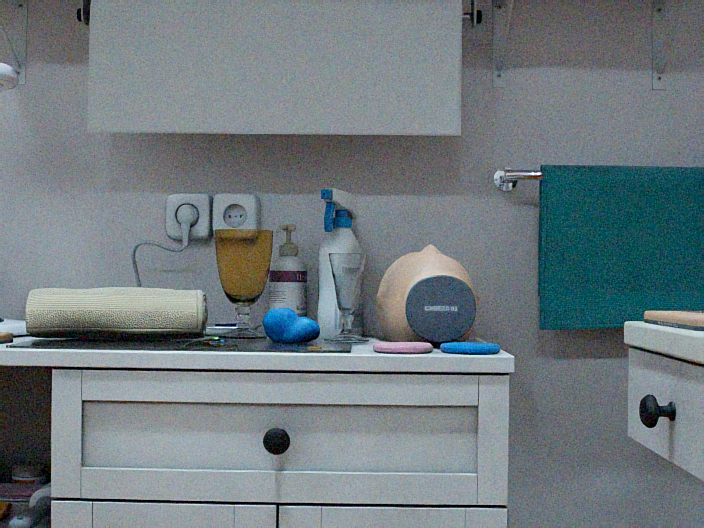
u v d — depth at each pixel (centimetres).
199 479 116.8
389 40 141.8
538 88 156.8
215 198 153.5
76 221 157.3
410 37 141.8
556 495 155.5
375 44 141.8
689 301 146.7
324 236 156.8
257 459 117.5
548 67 156.9
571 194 147.1
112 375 117.2
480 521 116.3
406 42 141.8
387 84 141.7
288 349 119.0
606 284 146.8
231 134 157.2
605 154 156.5
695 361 84.5
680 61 156.6
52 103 157.7
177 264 156.9
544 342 156.0
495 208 156.5
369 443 117.4
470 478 116.4
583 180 147.0
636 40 156.8
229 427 117.6
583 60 156.8
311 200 156.9
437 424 117.4
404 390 116.7
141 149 157.4
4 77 132.6
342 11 141.9
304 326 129.4
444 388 116.7
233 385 117.0
